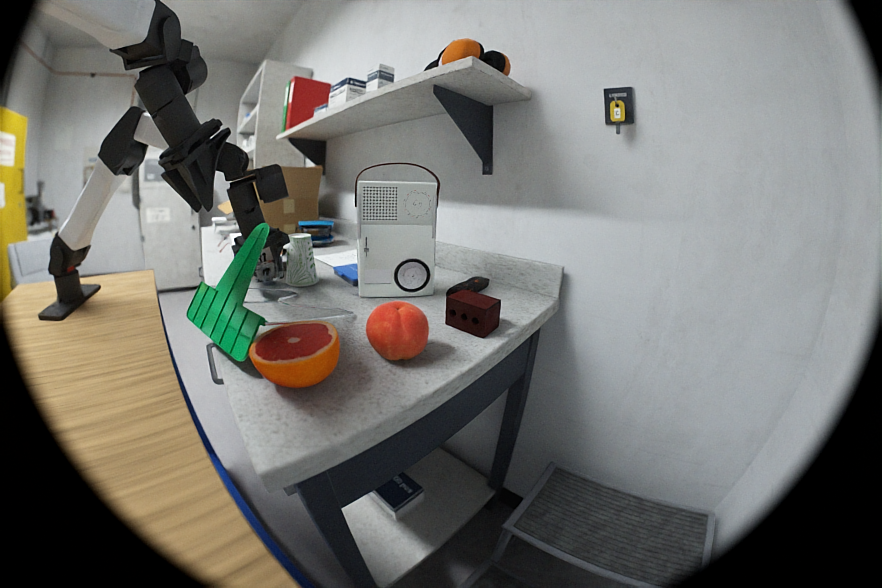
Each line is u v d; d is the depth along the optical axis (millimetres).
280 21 2026
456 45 509
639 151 460
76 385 121
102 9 105
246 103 1947
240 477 587
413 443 309
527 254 636
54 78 1039
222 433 766
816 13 156
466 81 525
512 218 662
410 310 343
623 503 304
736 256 330
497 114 680
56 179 1231
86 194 276
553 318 587
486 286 623
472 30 717
